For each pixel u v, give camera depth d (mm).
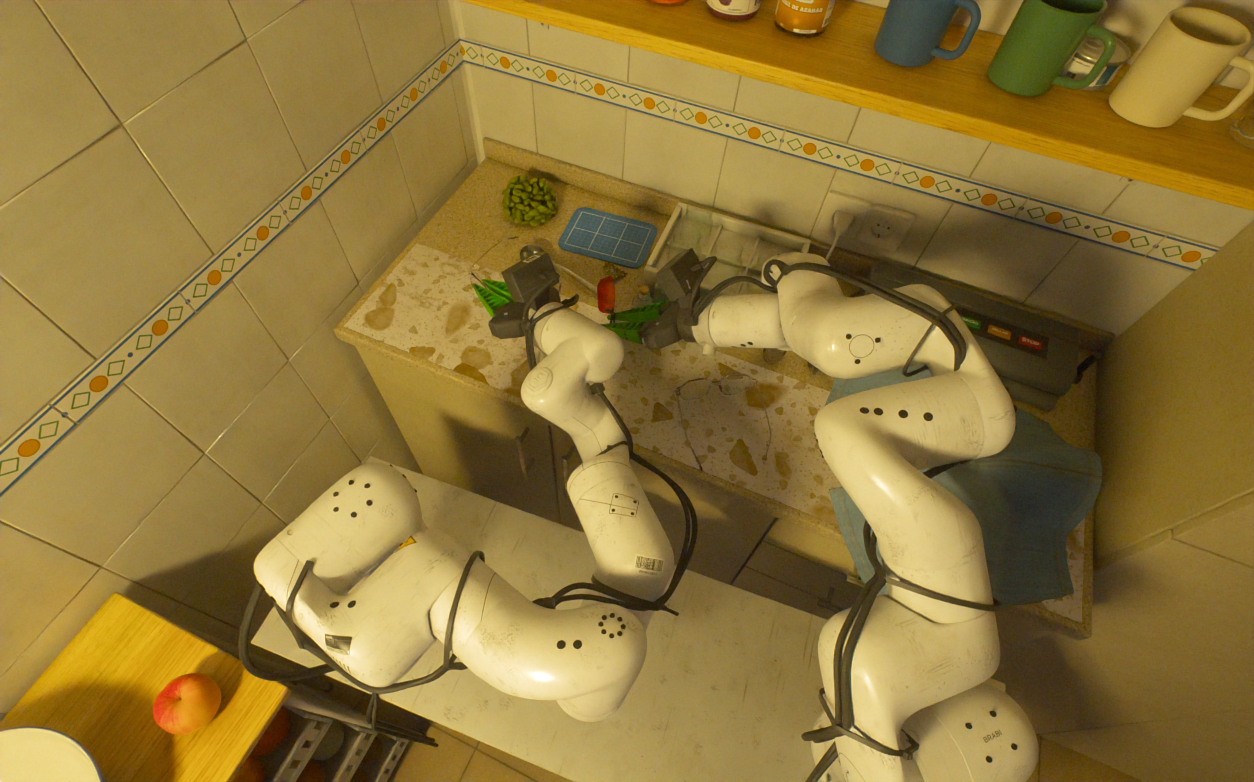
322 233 1033
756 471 977
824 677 564
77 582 845
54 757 745
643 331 934
